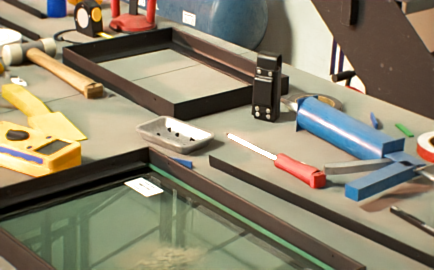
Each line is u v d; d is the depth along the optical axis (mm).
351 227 1647
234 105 2117
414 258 1572
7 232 1505
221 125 2030
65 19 2626
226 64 2343
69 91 2160
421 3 3489
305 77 2312
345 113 2122
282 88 2193
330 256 1518
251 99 2143
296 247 1570
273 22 5179
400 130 2052
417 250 1561
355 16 3580
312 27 4992
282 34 5148
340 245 1606
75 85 2143
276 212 1698
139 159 1808
